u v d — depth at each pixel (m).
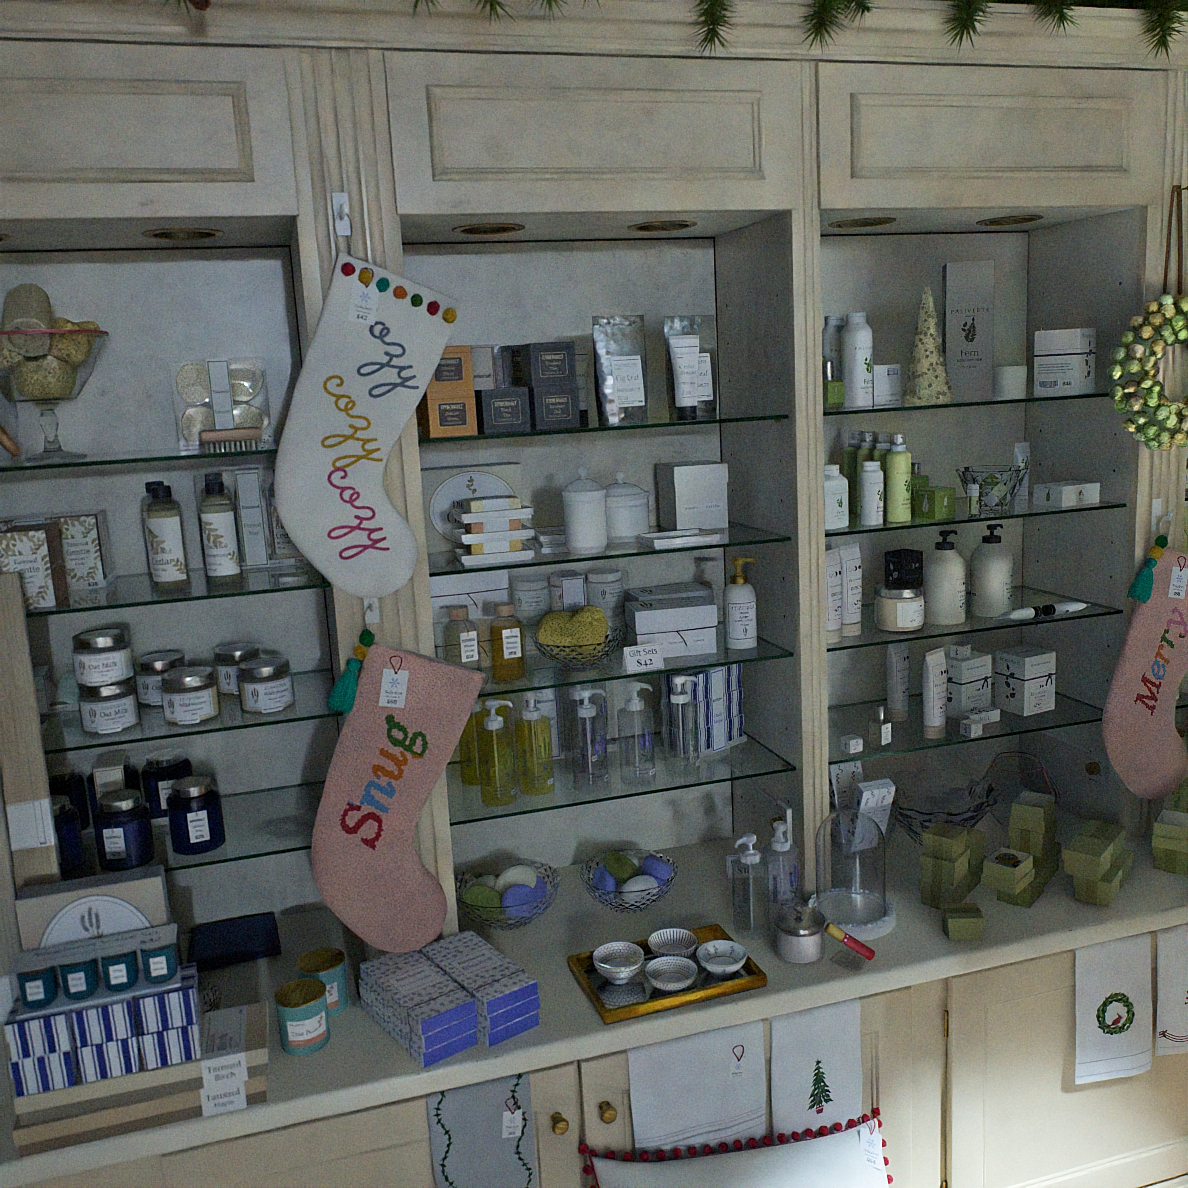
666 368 2.054
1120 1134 2.142
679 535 2.022
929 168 1.919
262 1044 1.593
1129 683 2.188
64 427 1.924
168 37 1.562
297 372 2.017
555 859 2.319
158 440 1.970
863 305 2.311
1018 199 1.983
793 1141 1.901
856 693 2.459
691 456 2.258
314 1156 1.670
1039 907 2.046
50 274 1.880
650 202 1.796
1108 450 2.234
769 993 1.813
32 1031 1.490
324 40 1.619
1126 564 2.219
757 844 2.307
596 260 2.138
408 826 1.821
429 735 1.800
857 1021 1.904
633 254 2.157
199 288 1.948
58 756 2.009
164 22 1.549
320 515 1.710
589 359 2.166
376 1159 1.709
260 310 1.983
